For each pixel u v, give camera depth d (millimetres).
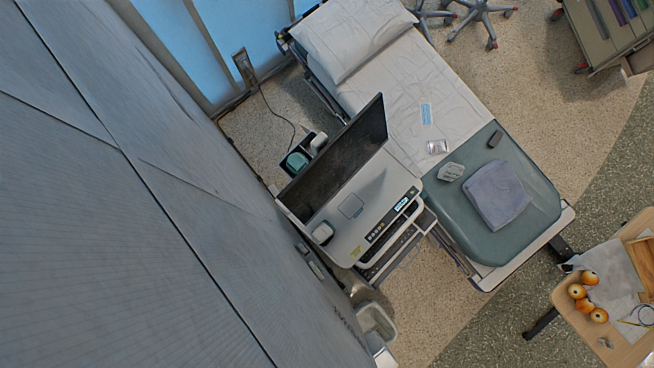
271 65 2741
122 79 609
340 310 1323
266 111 2827
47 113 250
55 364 123
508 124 2814
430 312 2597
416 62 2182
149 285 216
